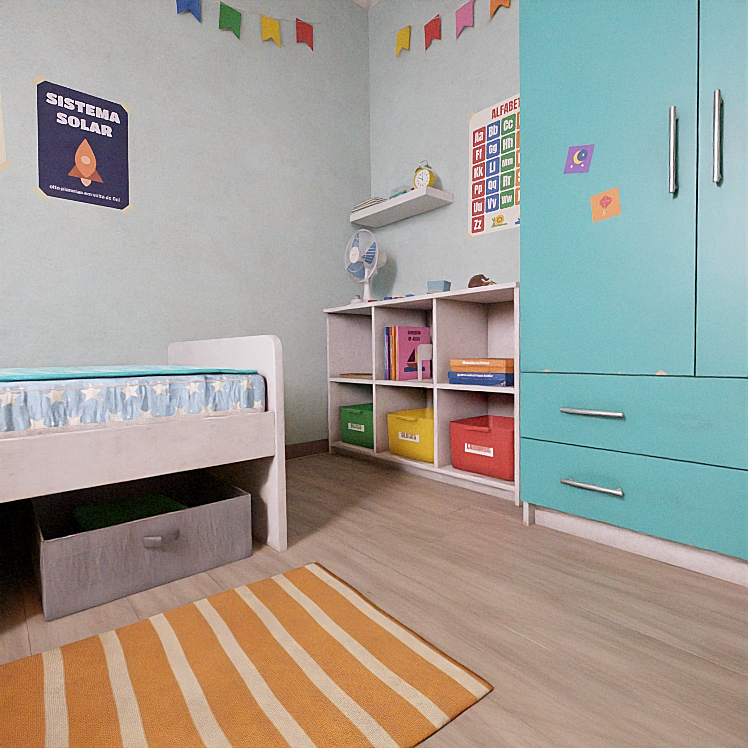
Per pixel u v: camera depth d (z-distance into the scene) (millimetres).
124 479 1000
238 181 2153
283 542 1257
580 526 1322
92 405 978
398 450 2101
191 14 1997
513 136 1959
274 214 2278
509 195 1984
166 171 1944
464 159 2160
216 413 1156
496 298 1882
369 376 2287
